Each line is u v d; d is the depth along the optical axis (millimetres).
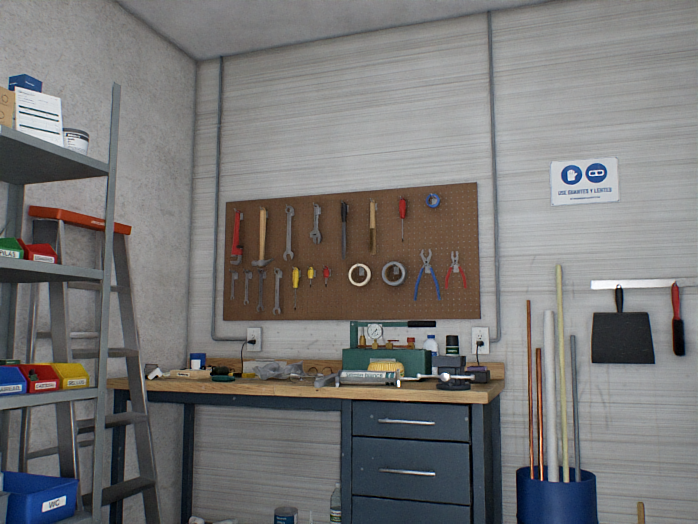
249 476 2993
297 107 3144
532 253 2669
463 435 2101
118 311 2711
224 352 3119
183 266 3193
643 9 2631
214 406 3102
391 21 2953
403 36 2993
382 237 2891
